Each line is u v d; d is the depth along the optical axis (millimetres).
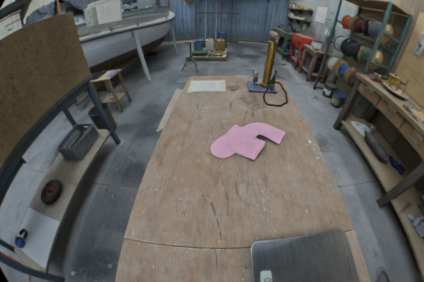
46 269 402
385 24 1260
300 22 4507
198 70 3427
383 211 1259
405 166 1512
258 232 363
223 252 320
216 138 595
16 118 392
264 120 703
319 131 2137
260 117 717
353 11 2175
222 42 4253
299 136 645
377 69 1937
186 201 405
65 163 1072
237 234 356
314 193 455
